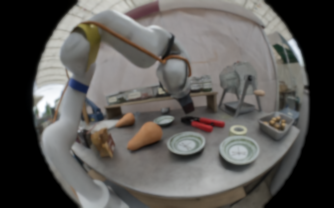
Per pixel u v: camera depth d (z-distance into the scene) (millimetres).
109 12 65
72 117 123
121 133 335
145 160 176
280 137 79
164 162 167
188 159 167
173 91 236
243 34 510
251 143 129
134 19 585
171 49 201
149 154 199
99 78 846
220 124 275
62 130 67
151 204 256
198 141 213
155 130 235
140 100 523
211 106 502
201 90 557
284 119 112
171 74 181
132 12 574
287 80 1191
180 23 610
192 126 334
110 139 213
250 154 107
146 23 645
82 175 62
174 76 184
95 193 57
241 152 127
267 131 134
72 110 124
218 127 282
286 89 798
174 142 226
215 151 171
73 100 127
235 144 159
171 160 172
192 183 102
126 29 103
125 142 261
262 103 632
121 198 120
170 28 642
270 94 573
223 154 130
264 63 525
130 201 118
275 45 987
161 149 218
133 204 109
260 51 502
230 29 534
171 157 182
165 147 225
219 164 129
